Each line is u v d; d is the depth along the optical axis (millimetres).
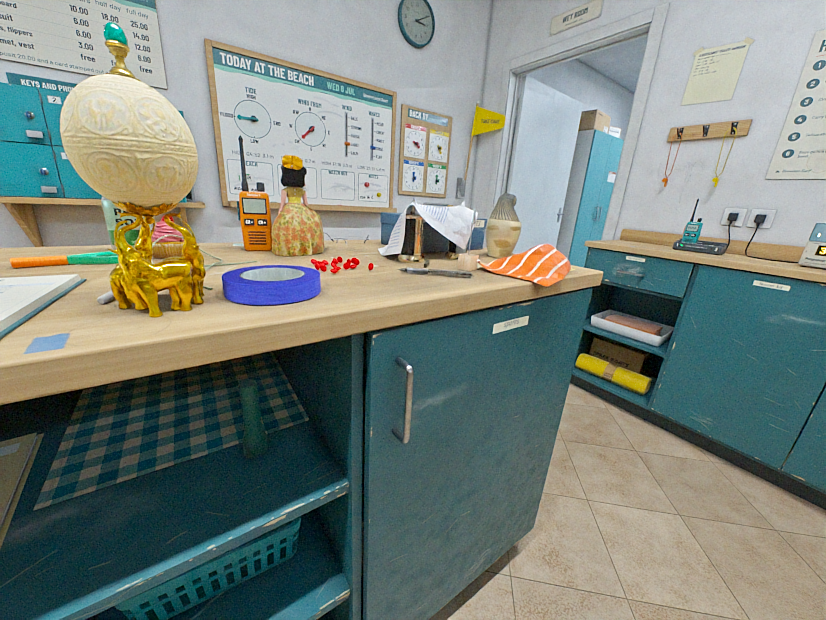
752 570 981
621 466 1376
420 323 454
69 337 267
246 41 1732
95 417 598
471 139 2704
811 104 1324
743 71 1477
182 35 1579
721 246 1470
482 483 693
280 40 1818
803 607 886
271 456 540
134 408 630
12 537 385
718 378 1376
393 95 2263
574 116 3057
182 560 377
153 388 698
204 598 542
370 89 2162
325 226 2284
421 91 2410
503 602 872
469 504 687
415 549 614
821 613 873
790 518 1165
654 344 1635
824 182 1328
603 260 1706
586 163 3260
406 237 679
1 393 227
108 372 260
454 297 473
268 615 534
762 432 1281
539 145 2859
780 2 1354
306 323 350
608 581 935
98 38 1414
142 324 302
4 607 320
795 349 1179
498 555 868
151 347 273
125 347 263
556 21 2145
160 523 418
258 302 369
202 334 294
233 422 612
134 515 425
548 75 3133
